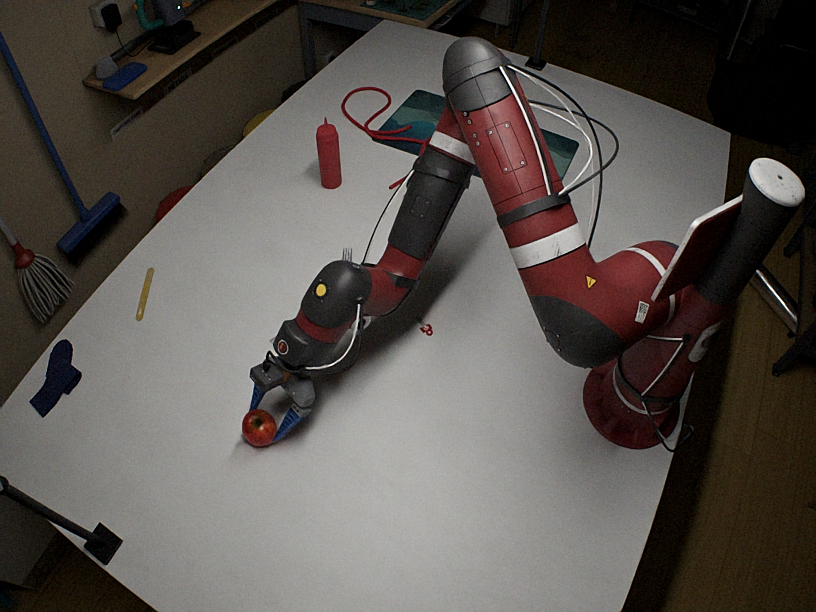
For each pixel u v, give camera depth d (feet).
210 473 3.269
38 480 3.144
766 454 5.952
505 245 4.346
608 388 3.443
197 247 4.287
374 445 3.414
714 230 2.105
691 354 2.793
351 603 2.866
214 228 4.402
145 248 4.279
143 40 5.086
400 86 5.555
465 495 3.243
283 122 5.192
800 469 5.814
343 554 3.026
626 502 3.207
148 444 3.353
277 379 3.002
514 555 3.035
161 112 6.082
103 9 4.441
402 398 3.599
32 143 4.594
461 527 3.131
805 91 7.899
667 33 11.839
